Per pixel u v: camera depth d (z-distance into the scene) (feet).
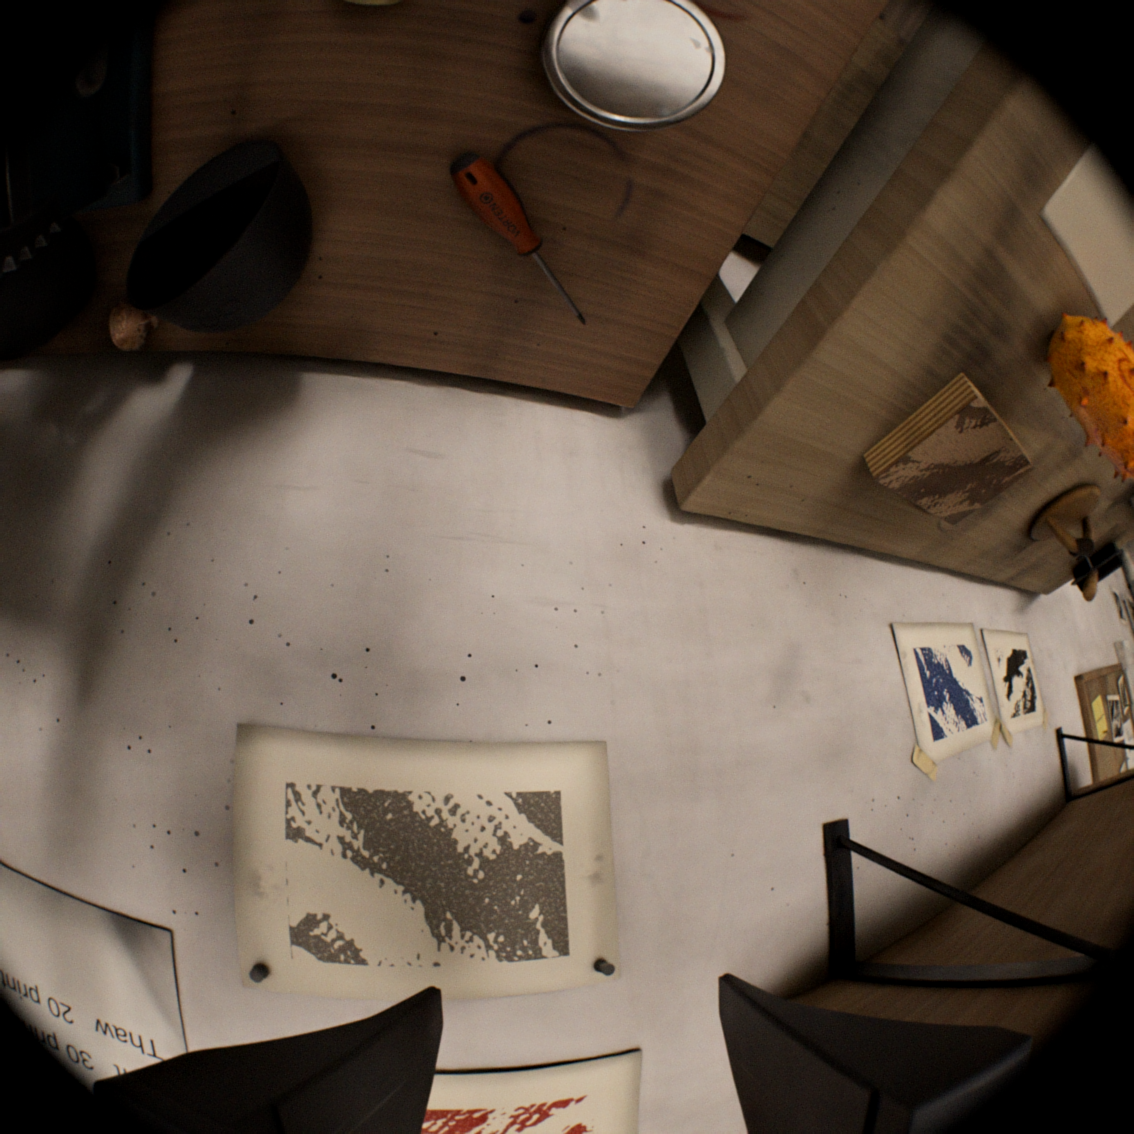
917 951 0.752
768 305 1.085
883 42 1.052
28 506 0.751
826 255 0.867
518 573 1.088
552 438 1.304
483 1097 0.538
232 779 0.719
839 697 1.205
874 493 1.157
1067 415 0.796
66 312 0.680
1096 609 2.802
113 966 0.441
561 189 0.790
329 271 0.905
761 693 1.134
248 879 0.641
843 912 0.883
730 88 0.567
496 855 0.796
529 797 0.861
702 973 0.775
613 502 1.263
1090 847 0.731
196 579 0.855
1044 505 1.182
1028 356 0.674
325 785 0.761
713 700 1.086
